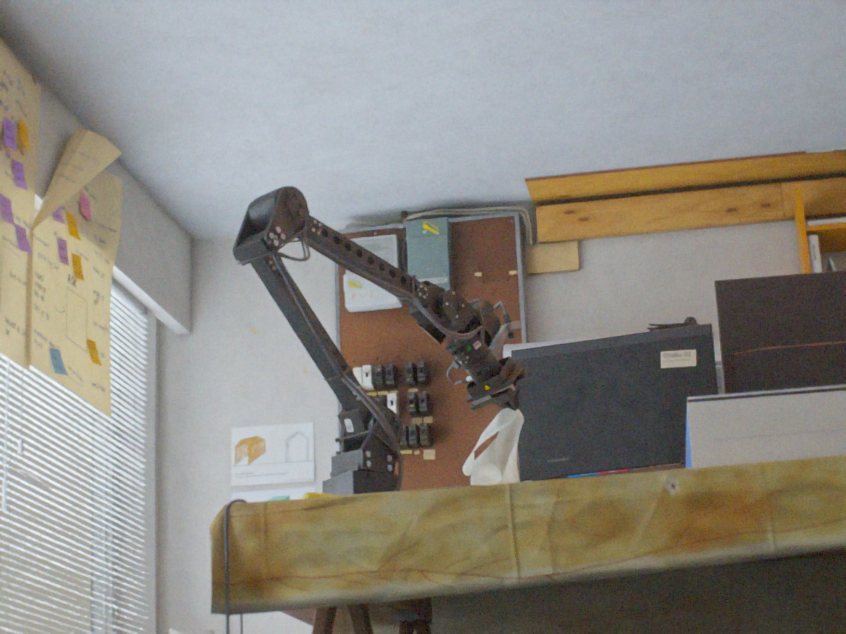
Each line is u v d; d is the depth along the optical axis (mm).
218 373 5836
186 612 5605
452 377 5582
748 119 5164
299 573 2337
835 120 5183
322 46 4599
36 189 4600
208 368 5849
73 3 4283
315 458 5676
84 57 4588
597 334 5611
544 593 3047
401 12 4424
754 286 3370
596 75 4836
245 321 5873
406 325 5667
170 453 5784
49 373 4553
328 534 2345
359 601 2310
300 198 2677
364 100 4949
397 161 5405
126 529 5692
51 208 4573
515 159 5423
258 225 2680
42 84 4700
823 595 2944
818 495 2227
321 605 2319
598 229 5670
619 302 5628
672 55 4720
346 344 5689
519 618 3042
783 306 3348
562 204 5722
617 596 3019
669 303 5593
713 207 5613
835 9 4458
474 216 5732
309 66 4716
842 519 2210
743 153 5427
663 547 2248
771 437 2393
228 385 5816
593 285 5663
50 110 4748
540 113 5083
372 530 2336
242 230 2669
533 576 2272
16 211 4443
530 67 4773
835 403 2393
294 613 3315
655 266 5640
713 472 2266
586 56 4714
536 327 5659
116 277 5289
